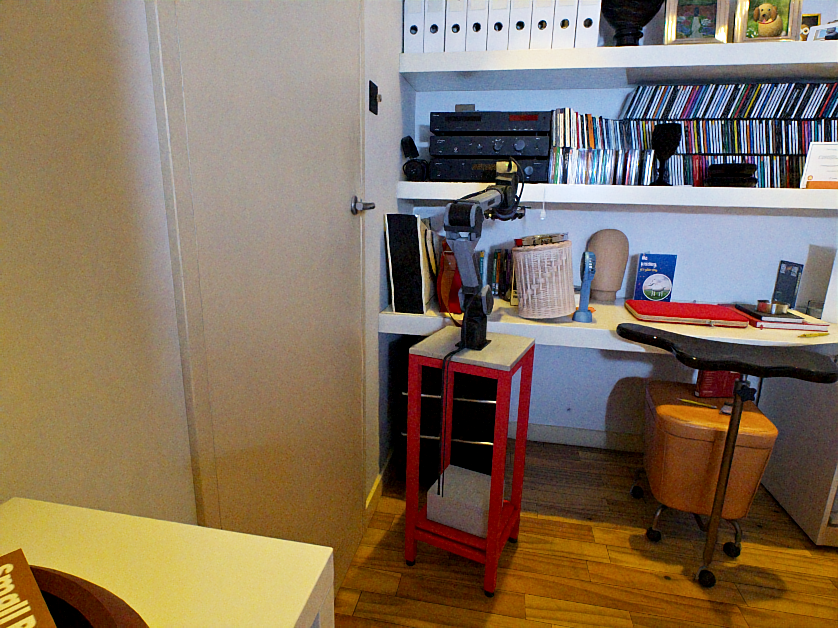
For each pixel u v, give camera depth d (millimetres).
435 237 1965
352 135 1273
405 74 1794
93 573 347
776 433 1450
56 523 398
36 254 454
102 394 541
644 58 1609
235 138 742
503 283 2057
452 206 1213
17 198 433
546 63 1668
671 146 1688
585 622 1346
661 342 1394
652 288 1960
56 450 489
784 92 1714
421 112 2101
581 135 1755
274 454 947
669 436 1528
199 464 707
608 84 1873
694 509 1563
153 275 607
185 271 644
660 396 1670
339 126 1175
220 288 730
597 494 1935
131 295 573
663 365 2159
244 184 776
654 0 1662
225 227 732
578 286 2107
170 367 650
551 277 1605
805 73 1652
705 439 1481
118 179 543
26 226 443
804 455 1752
